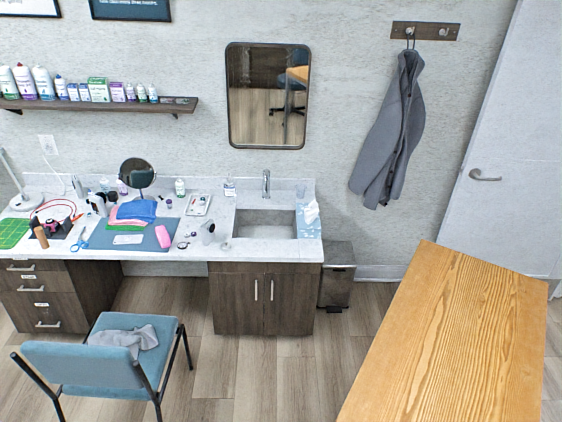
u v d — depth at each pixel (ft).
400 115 6.555
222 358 7.796
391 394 3.935
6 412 6.833
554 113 6.655
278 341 8.147
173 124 7.231
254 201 7.699
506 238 8.237
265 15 6.204
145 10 6.091
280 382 7.445
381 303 9.037
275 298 7.255
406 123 7.003
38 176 7.737
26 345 4.691
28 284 6.932
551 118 6.707
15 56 6.493
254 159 7.680
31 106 6.402
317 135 7.409
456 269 5.362
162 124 7.227
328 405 7.132
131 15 6.128
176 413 6.924
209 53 6.520
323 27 6.320
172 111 6.493
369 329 8.462
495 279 5.240
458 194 7.578
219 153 7.591
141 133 7.322
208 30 6.316
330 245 8.554
